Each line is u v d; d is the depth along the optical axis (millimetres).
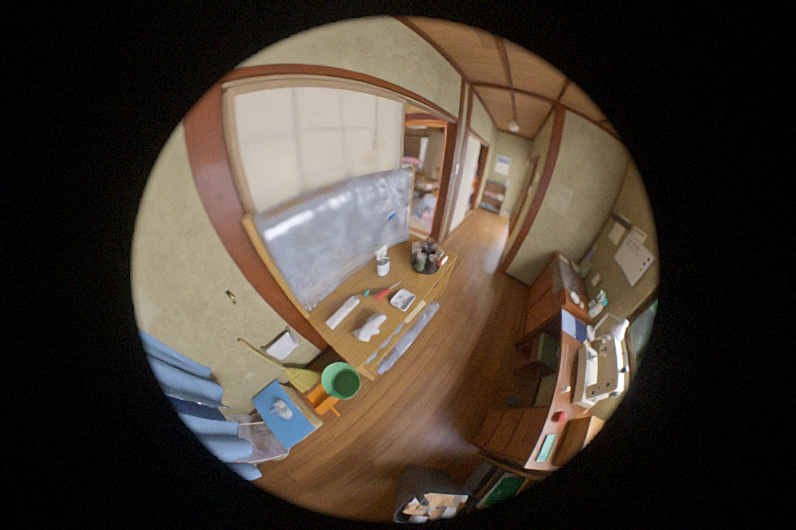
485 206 3702
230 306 408
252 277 466
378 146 678
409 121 1455
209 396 194
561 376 392
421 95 565
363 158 662
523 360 1077
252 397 578
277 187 431
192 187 149
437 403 901
